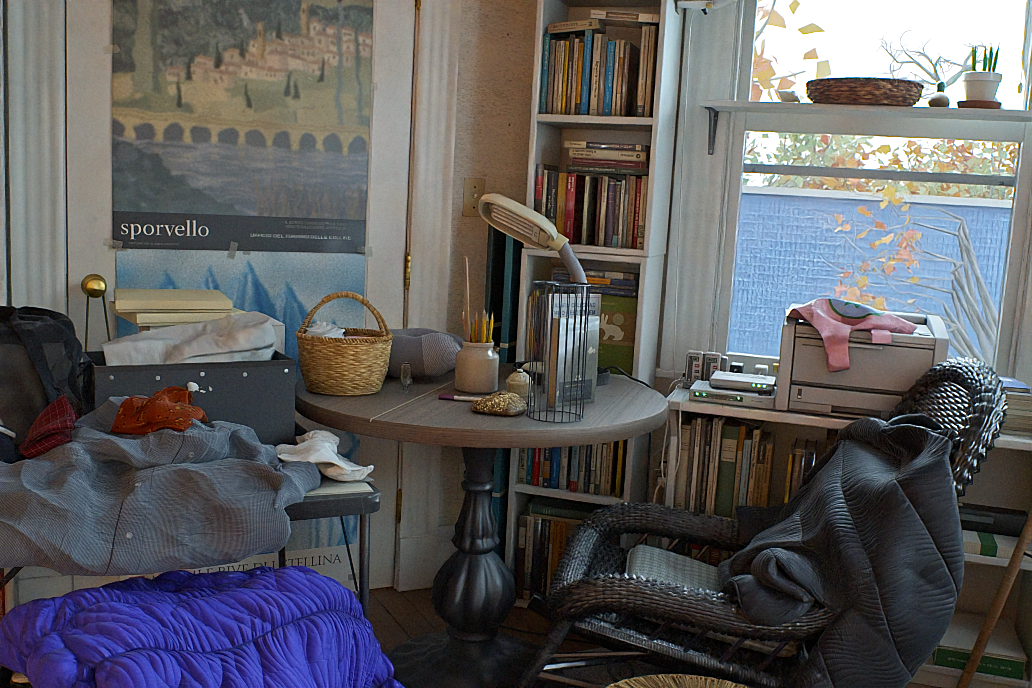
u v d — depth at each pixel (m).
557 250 2.612
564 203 2.816
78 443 1.677
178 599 1.639
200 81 2.585
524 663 2.496
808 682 1.955
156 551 1.596
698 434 2.737
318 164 2.761
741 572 2.090
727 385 2.647
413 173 2.881
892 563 1.895
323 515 1.780
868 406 2.491
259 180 2.697
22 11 2.366
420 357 2.462
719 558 2.773
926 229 2.820
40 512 1.530
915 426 2.022
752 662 2.093
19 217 2.432
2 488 1.546
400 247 2.914
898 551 1.899
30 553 1.500
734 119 2.928
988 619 2.433
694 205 2.950
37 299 2.484
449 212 2.943
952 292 2.820
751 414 2.585
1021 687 2.549
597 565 2.426
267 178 2.705
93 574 1.551
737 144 2.935
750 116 2.914
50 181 2.454
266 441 2.067
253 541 1.663
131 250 2.579
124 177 2.542
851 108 2.639
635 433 2.151
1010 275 2.753
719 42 2.869
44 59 2.404
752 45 2.931
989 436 1.921
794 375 2.537
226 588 1.705
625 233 2.773
